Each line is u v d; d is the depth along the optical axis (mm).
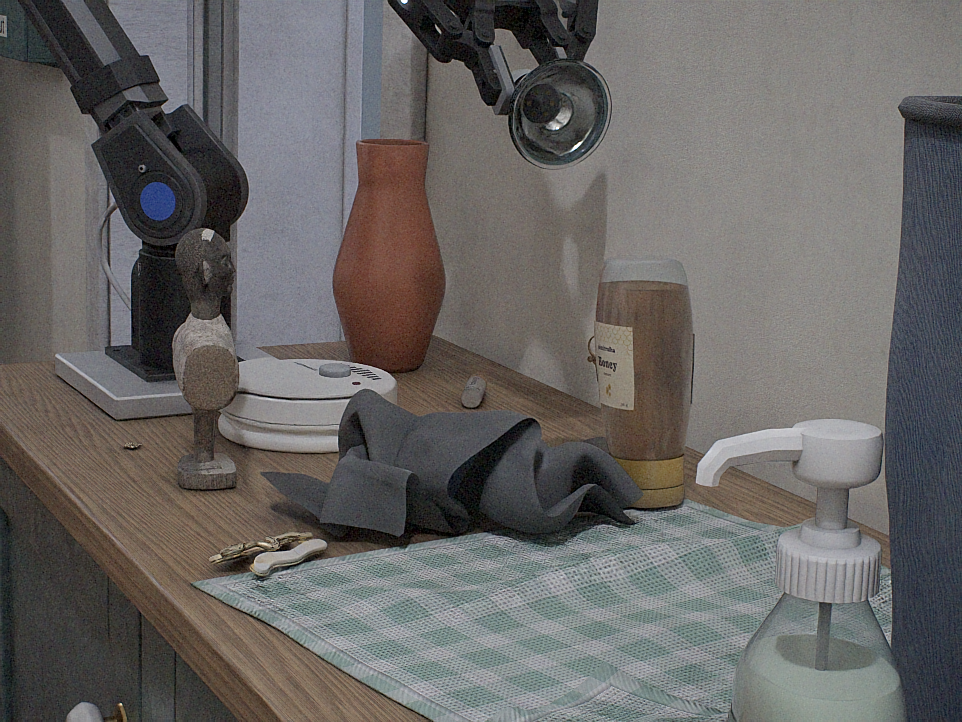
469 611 835
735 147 1121
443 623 823
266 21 2422
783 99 1074
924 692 579
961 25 935
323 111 2484
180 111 1257
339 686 751
